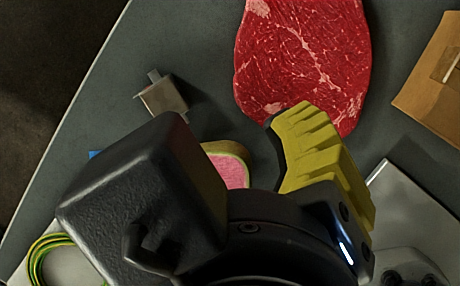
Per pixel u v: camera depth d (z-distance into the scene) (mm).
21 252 688
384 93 611
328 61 583
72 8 1338
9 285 683
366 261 106
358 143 630
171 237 76
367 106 616
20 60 1383
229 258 86
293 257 86
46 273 674
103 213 74
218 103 620
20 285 682
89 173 80
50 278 676
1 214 1526
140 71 610
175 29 595
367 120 622
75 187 76
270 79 592
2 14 1344
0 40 1366
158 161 72
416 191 630
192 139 91
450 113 505
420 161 635
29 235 680
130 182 73
